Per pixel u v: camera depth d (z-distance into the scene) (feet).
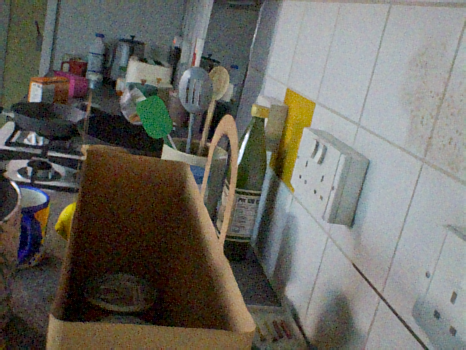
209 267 1.306
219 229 2.960
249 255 3.101
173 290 1.761
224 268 1.168
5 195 1.834
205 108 2.886
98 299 1.674
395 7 1.966
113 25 8.114
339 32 2.433
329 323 2.137
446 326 1.293
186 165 1.832
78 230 1.819
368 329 1.848
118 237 1.864
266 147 3.014
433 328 1.340
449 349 1.270
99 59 7.875
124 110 3.110
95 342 0.842
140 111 3.042
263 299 2.631
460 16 1.578
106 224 1.838
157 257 1.926
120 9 8.064
